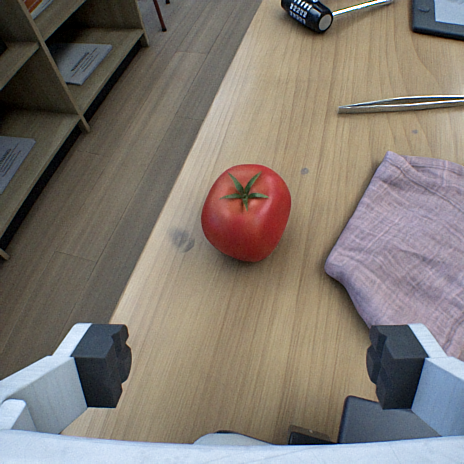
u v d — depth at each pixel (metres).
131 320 0.239
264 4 0.425
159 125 1.601
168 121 1.609
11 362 1.111
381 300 0.214
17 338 1.152
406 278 0.222
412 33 0.375
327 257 0.250
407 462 0.052
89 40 1.829
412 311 0.214
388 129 0.305
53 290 1.231
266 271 0.248
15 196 1.321
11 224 1.339
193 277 0.250
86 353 0.092
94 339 0.097
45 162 1.396
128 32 1.826
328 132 0.309
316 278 0.243
